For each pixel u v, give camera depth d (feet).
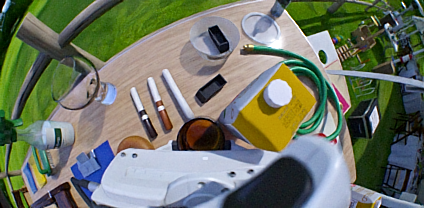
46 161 0.646
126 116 0.913
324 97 0.953
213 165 0.402
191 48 1.004
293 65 1.052
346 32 4.387
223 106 0.971
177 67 0.980
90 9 0.960
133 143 0.791
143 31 3.563
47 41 0.705
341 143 1.013
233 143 0.619
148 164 0.377
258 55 1.036
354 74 1.010
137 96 0.896
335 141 1.004
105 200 0.235
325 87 0.950
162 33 1.005
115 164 0.340
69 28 0.919
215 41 0.956
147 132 0.913
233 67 1.008
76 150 0.830
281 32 1.086
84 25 1.072
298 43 1.088
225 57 0.959
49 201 0.525
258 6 1.108
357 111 3.532
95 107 0.896
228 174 0.371
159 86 0.956
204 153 0.470
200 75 0.985
